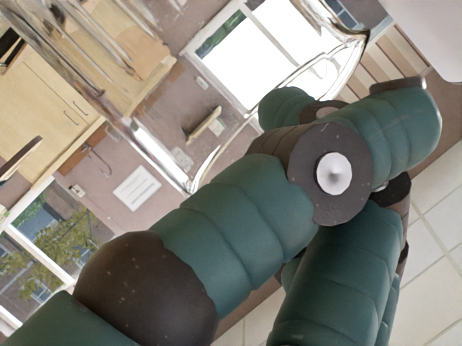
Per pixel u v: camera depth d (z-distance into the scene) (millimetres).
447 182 4485
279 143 83
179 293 70
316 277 87
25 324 71
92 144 4875
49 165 4433
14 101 4280
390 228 93
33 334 68
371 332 82
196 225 74
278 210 77
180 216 77
